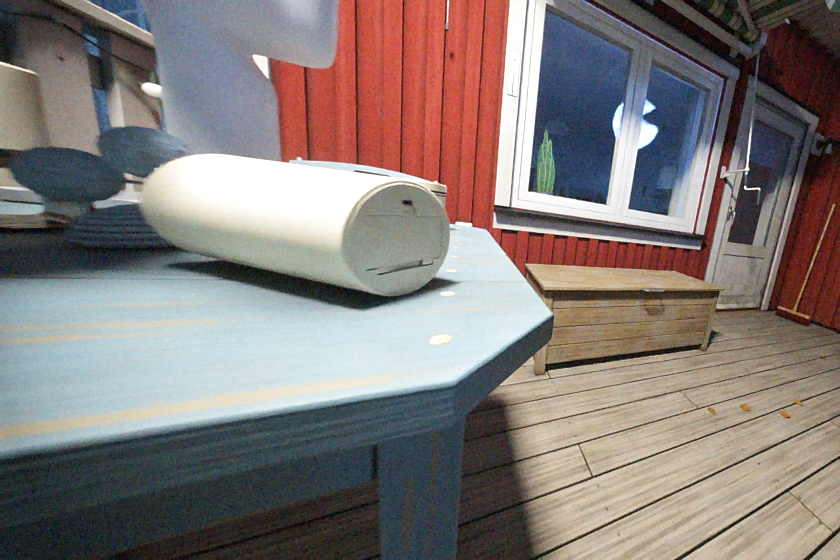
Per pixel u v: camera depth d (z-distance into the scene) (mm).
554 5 1484
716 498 777
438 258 193
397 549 154
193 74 321
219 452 71
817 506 797
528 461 807
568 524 657
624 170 1890
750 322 2529
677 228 2228
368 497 653
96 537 102
